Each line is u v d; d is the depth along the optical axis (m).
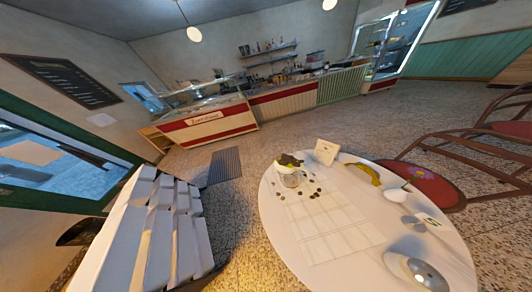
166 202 0.794
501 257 0.611
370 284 0.298
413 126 1.547
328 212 0.448
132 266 0.429
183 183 1.139
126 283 0.389
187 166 1.881
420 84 2.586
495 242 0.653
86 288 0.456
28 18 1.405
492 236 0.672
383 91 2.697
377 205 0.434
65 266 0.951
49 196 1.023
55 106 1.290
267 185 0.605
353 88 2.604
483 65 2.045
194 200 1.108
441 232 0.346
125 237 0.485
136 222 0.552
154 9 1.963
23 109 1.096
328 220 0.427
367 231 0.381
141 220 0.571
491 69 2.000
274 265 0.761
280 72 4.071
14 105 1.062
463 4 1.975
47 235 0.940
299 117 2.500
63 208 1.060
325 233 0.399
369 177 0.487
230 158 1.807
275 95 2.210
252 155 1.761
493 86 1.881
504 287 0.545
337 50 3.970
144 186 0.739
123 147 1.738
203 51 3.234
